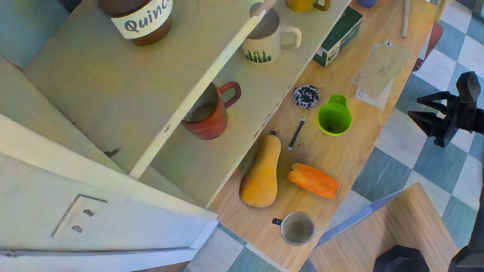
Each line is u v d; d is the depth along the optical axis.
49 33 0.335
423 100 0.631
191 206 0.443
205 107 0.582
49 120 0.209
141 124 0.277
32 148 0.149
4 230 0.426
